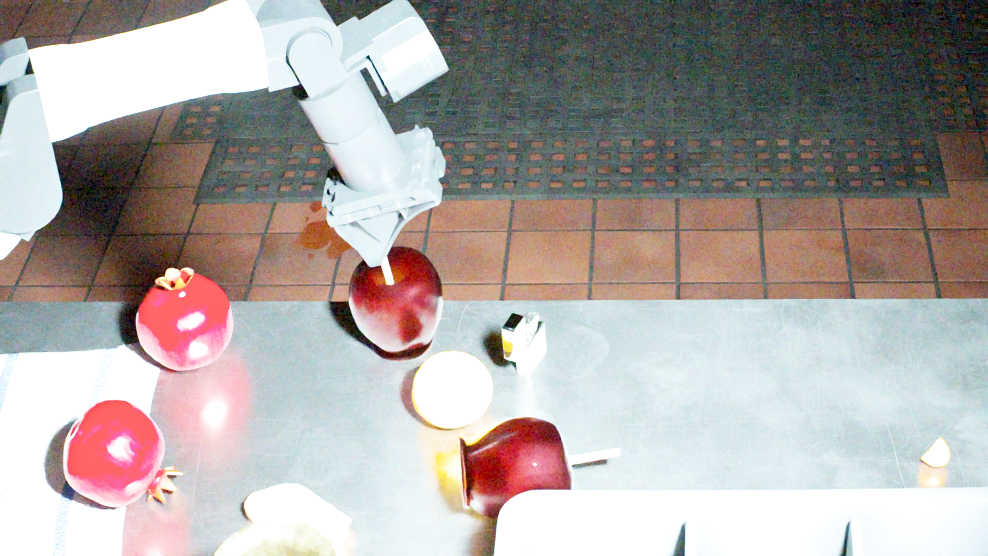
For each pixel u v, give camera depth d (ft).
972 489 4.090
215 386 5.120
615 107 11.505
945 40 11.904
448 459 4.802
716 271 10.076
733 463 4.697
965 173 10.658
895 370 4.935
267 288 10.283
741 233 10.344
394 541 4.570
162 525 4.677
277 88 4.368
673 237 10.363
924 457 4.584
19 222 4.258
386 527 4.613
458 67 12.062
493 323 5.251
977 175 10.632
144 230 10.857
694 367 5.021
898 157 10.846
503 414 4.929
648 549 4.232
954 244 10.099
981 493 4.076
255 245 10.631
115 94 4.234
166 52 4.226
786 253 10.156
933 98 11.323
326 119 4.512
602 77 11.815
